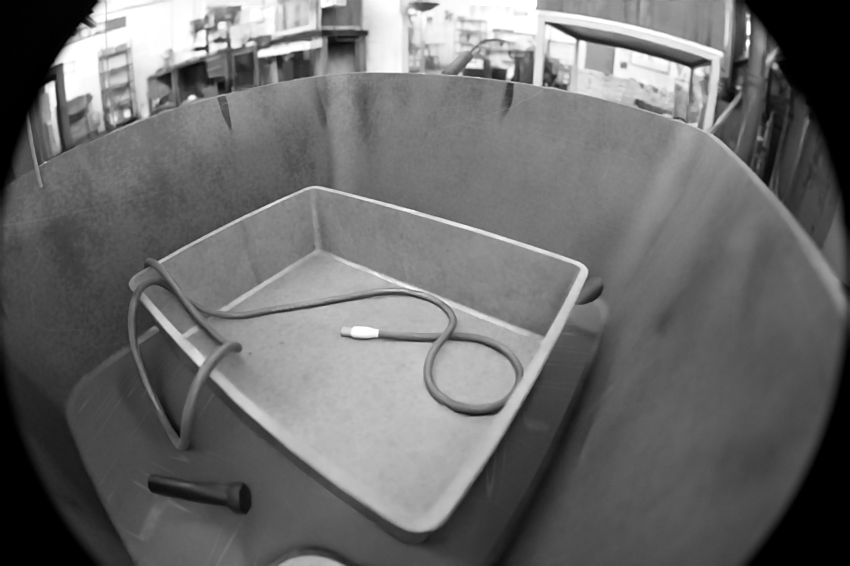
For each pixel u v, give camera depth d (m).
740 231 0.143
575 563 0.114
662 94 5.955
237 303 0.410
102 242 0.303
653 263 0.320
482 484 0.248
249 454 0.258
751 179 0.147
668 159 0.349
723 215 0.177
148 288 0.312
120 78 4.927
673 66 7.506
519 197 0.465
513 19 9.390
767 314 0.090
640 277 0.348
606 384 0.256
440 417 0.296
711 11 1.182
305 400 0.305
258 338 0.364
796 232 0.087
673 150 0.342
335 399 0.308
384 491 0.240
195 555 0.179
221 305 0.395
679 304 0.193
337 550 0.202
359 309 0.408
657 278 0.278
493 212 0.489
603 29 1.644
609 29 1.624
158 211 0.357
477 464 0.170
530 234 0.470
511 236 0.485
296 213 0.459
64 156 0.245
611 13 1.544
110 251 0.313
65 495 0.144
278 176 0.491
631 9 1.462
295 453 0.173
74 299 0.279
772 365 0.075
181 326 0.354
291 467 0.253
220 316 0.370
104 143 0.283
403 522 0.145
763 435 0.063
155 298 0.321
